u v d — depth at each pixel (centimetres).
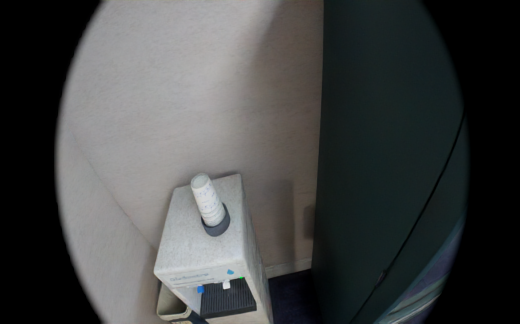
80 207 69.0
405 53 27.3
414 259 31.7
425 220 28.3
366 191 47.8
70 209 63.1
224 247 61.5
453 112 20.4
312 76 71.2
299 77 70.8
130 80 62.7
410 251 32.8
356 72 43.4
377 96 37.1
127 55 58.1
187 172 88.5
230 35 60.1
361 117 44.9
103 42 54.0
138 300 93.6
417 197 29.8
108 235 82.9
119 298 80.3
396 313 62.0
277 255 142.6
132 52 57.9
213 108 73.2
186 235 66.7
